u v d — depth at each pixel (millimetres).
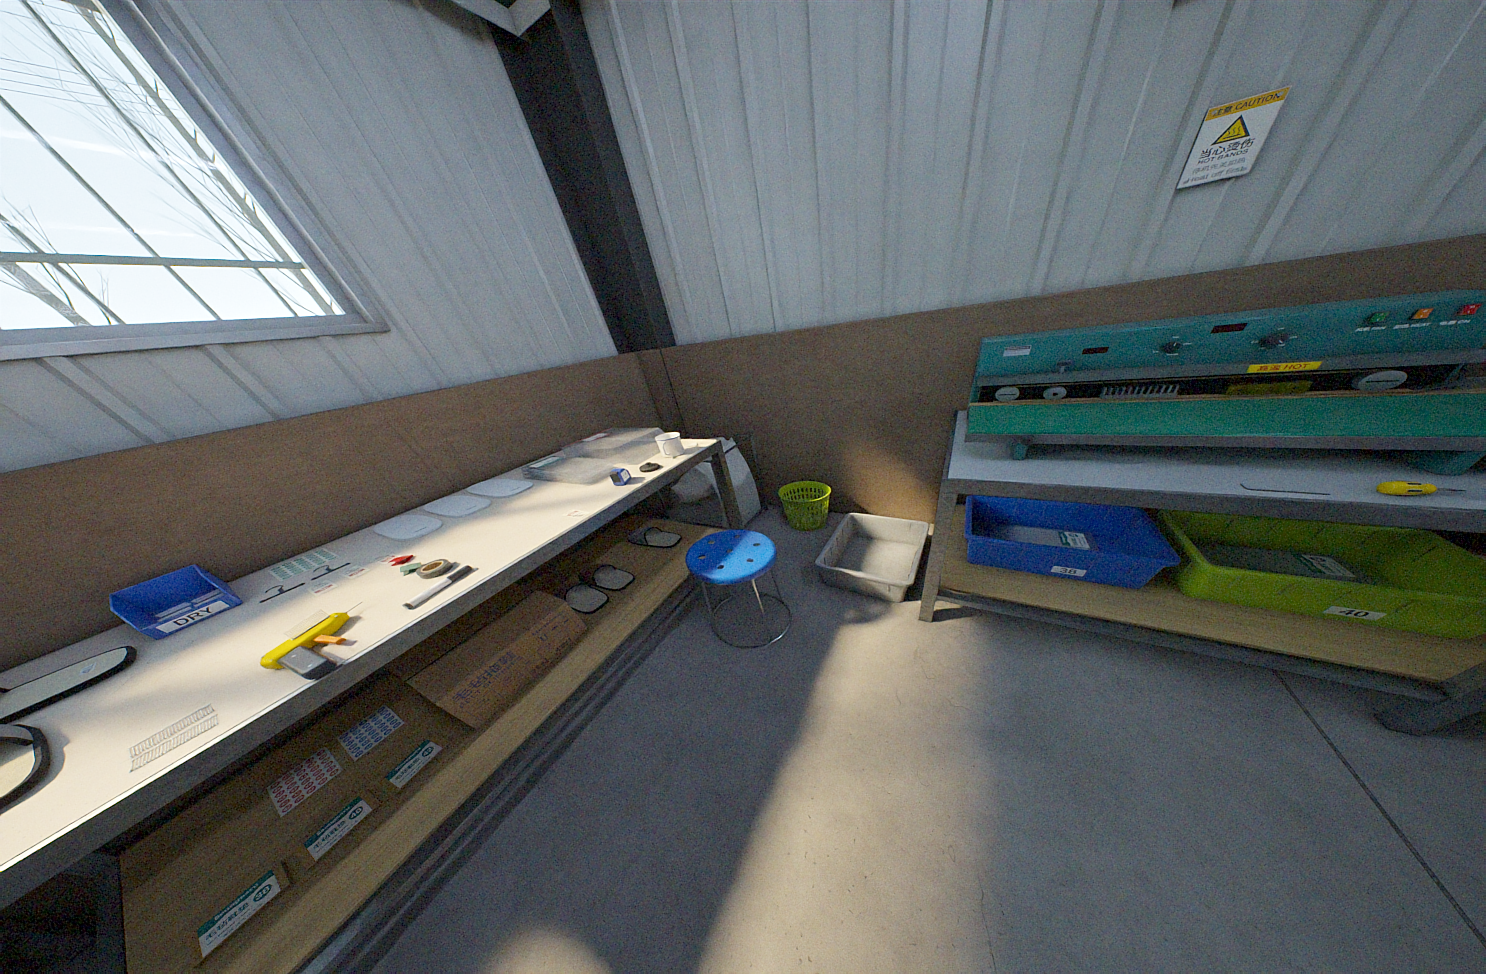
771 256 1479
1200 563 949
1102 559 1051
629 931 708
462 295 1372
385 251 1178
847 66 1083
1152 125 923
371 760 932
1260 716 878
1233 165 899
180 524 852
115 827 428
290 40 963
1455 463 634
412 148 1197
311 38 994
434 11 1194
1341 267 860
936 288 1321
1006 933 641
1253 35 800
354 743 982
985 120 1026
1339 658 818
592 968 673
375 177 1131
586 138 1477
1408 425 656
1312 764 785
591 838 851
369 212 1135
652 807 889
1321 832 694
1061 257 1136
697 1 1133
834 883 727
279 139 972
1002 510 1393
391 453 1156
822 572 1463
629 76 1315
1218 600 990
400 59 1144
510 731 949
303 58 983
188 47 848
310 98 1007
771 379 1697
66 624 755
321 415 1016
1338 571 983
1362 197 862
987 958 620
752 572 1068
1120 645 1092
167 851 807
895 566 1555
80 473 745
